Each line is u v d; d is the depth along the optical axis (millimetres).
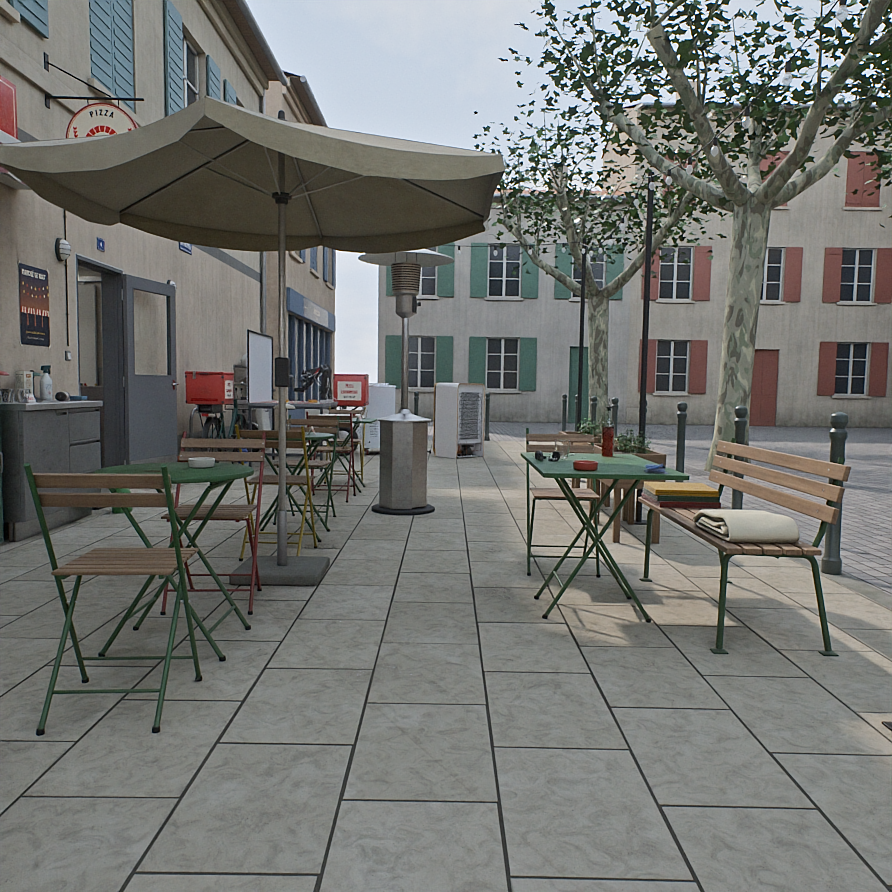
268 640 3219
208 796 2006
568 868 1731
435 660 3010
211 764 2174
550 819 1923
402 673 2870
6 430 5015
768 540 3105
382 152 3246
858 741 2386
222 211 4871
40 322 6118
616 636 3344
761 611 3763
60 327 6437
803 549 3035
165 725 2414
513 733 2392
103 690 2413
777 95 12038
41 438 5238
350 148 3180
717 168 9559
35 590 3934
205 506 3738
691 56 8745
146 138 3050
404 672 2880
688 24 9426
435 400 11692
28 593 3878
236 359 11775
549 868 1730
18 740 2309
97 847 1783
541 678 2848
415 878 1687
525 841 1830
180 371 9320
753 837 1865
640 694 2714
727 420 10012
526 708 2579
